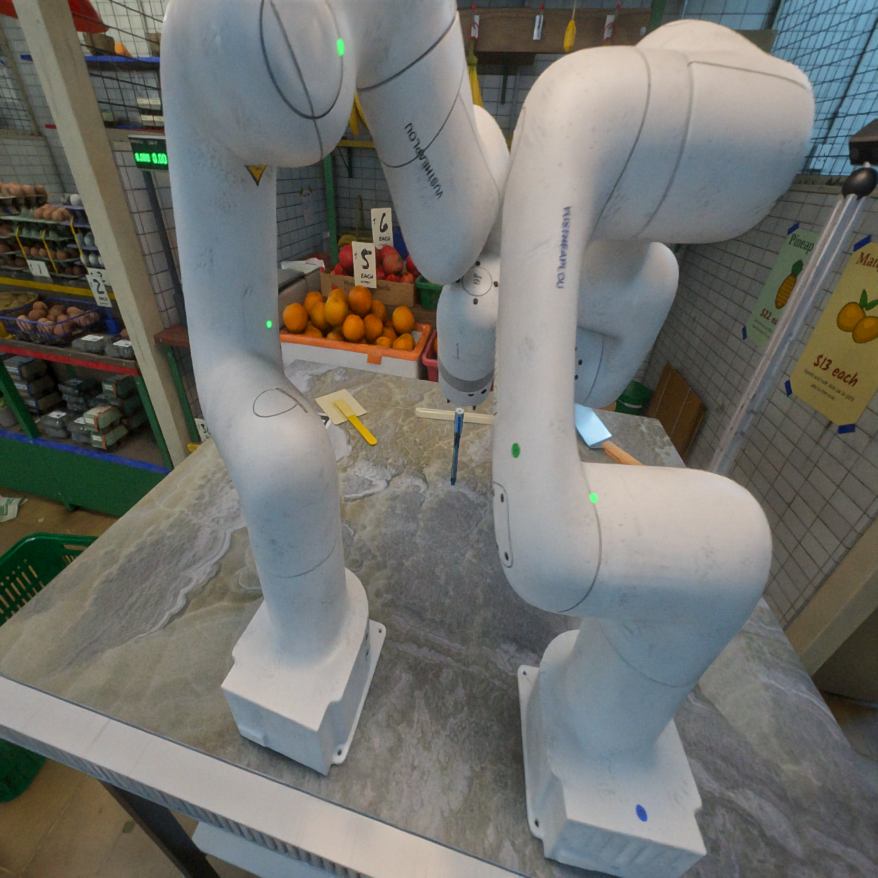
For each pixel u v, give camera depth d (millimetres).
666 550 194
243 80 162
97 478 1642
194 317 294
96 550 518
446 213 267
